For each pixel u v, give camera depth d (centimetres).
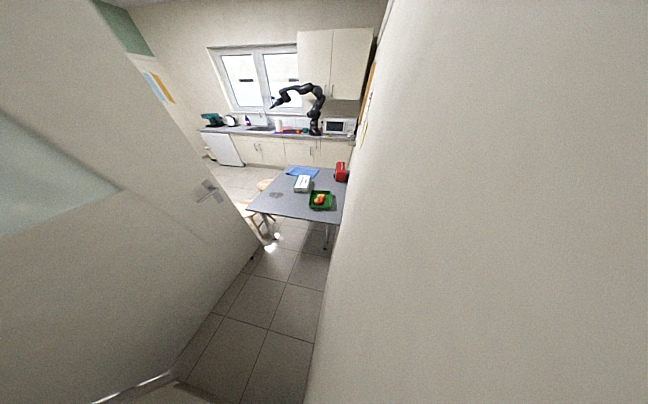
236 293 114.9
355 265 24.8
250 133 233.0
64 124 35.7
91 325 48.9
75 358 47.4
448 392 5.2
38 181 35.3
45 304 39.5
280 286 119.2
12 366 37.3
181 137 59.8
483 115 6.4
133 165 48.7
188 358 86.9
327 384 25.6
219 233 93.2
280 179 139.8
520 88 5.1
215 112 278.4
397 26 39.5
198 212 75.6
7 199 32.5
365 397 11.1
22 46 29.4
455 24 10.3
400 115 18.5
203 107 275.7
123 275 53.5
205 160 331.9
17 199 33.5
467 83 7.8
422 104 12.8
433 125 10.2
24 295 36.4
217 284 103.8
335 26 165.7
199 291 89.7
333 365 24.3
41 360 41.2
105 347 53.8
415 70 16.7
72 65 34.7
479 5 8.2
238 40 192.3
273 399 75.6
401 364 8.0
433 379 5.9
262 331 96.9
